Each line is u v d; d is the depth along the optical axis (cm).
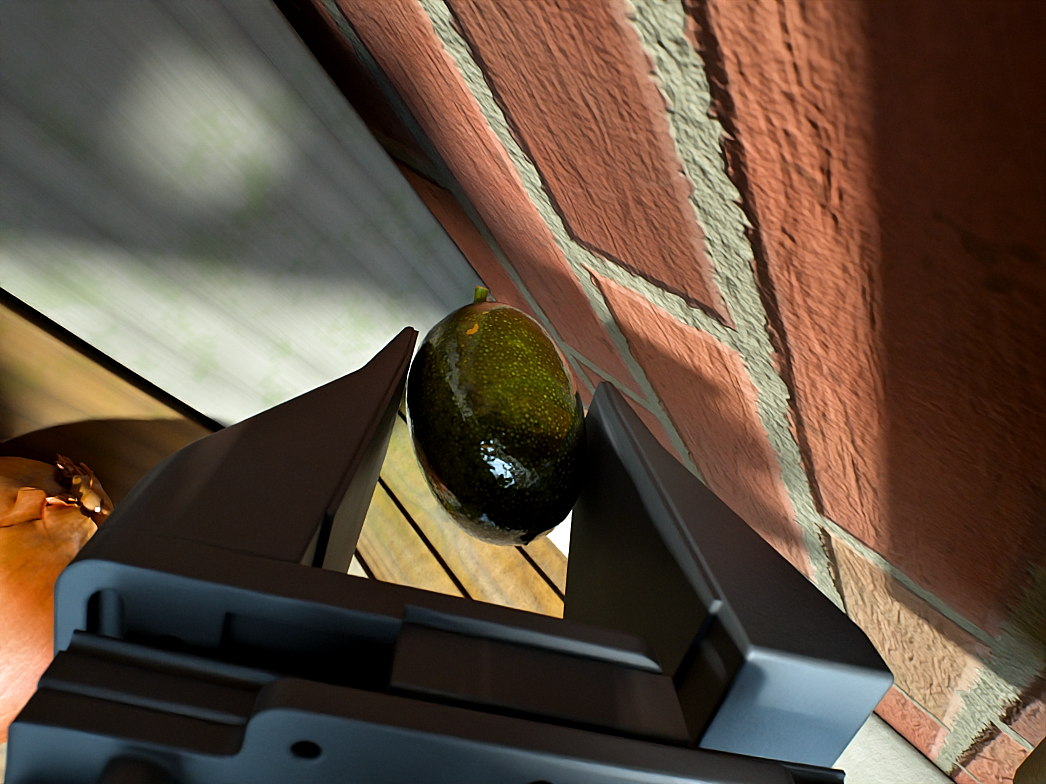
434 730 5.5
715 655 8.3
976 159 7.4
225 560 6.4
